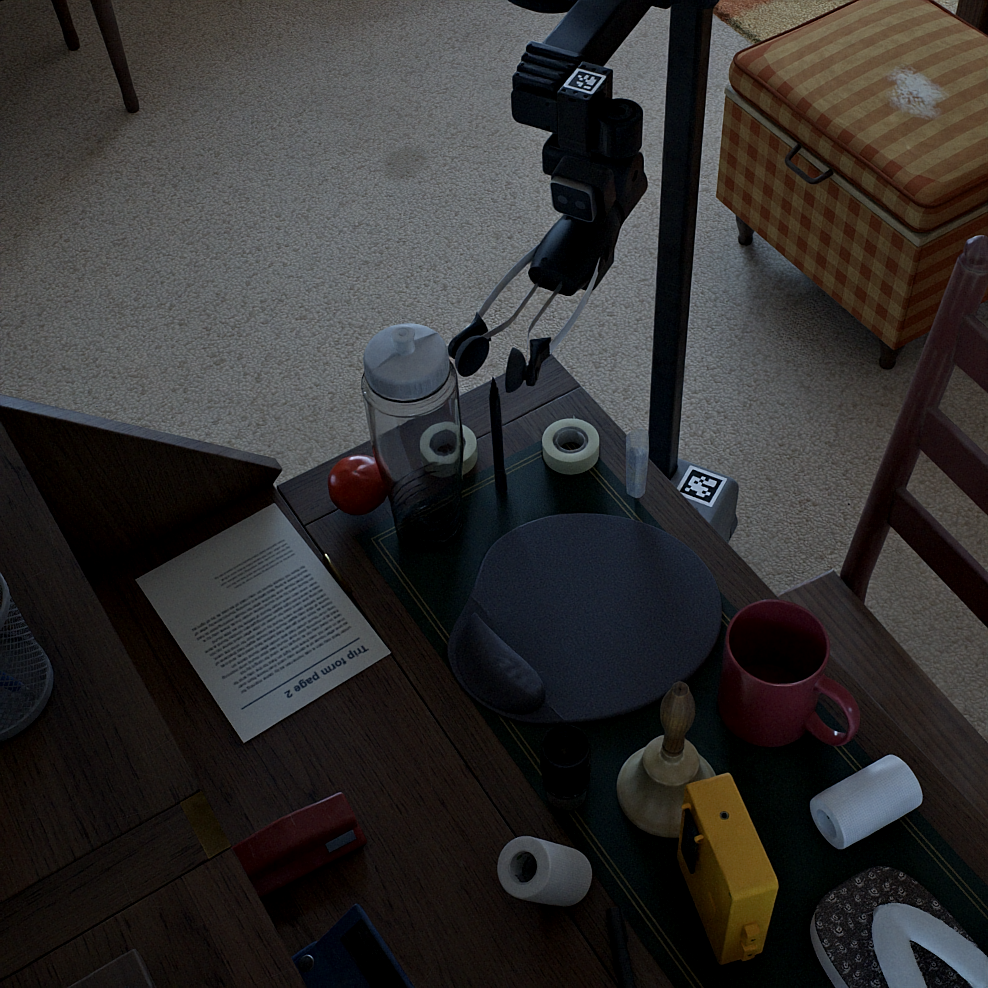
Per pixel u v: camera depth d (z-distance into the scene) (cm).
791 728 114.5
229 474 132.7
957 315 134.4
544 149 137.0
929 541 150.4
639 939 107.2
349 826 109.8
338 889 111.0
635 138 131.7
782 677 120.2
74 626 96.7
